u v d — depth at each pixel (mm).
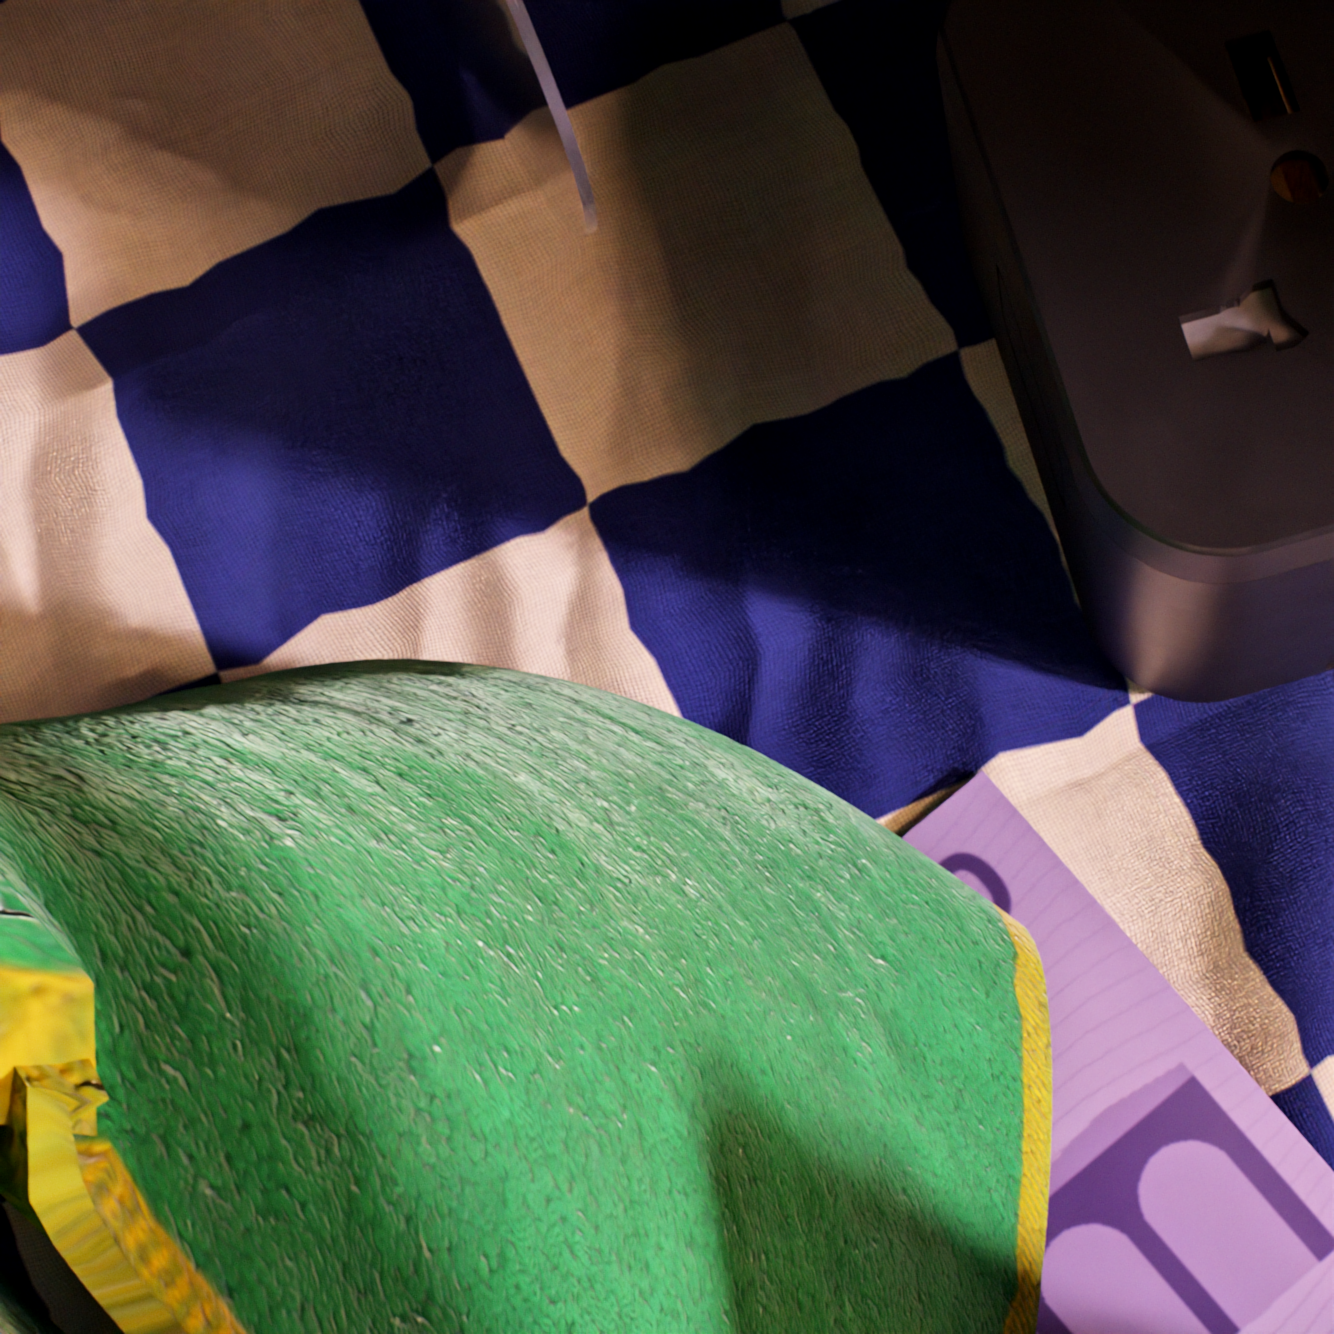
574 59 363
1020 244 295
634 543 346
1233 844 331
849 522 345
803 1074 239
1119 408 289
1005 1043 293
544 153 312
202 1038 143
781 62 360
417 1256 157
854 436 347
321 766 190
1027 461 344
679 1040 213
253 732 190
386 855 182
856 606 342
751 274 353
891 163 355
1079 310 292
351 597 348
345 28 367
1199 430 288
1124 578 301
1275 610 302
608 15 364
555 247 357
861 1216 238
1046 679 337
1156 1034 325
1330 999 325
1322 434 287
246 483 353
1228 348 292
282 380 356
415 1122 163
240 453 354
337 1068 156
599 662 343
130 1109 133
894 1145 254
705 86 360
